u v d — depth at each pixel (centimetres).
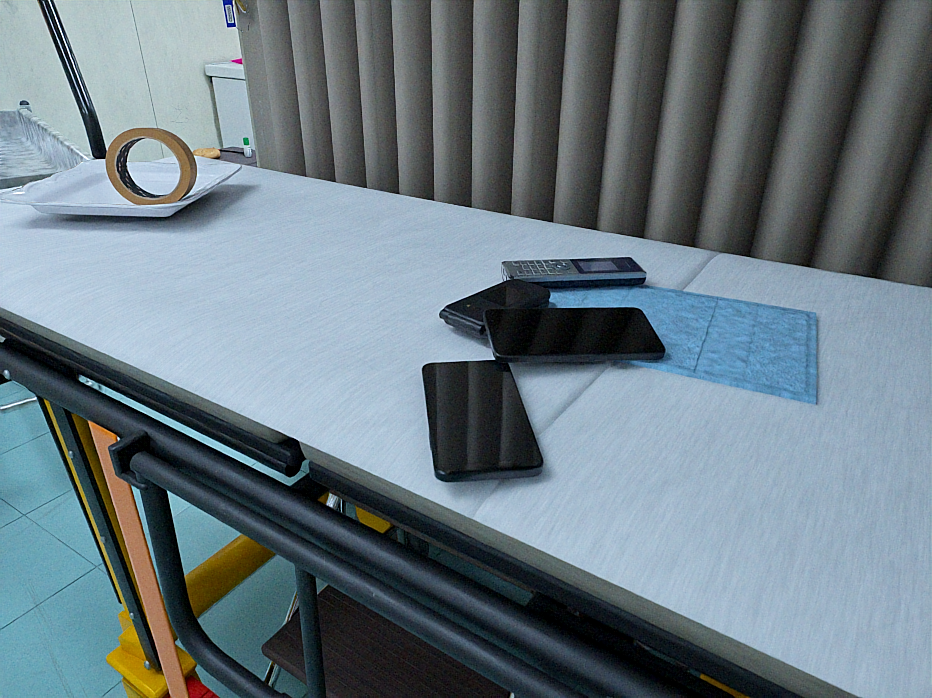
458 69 103.5
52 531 154.8
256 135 141.8
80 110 139.5
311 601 54.1
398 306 66.9
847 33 74.4
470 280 73.2
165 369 57.1
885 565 36.5
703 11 80.5
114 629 131.1
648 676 42.2
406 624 46.5
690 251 81.5
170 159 124.3
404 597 47.7
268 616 133.6
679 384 53.6
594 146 97.1
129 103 240.4
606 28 90.1
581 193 99.6
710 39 82.5
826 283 72.1
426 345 59.4
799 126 79.4
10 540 152.4
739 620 34.1
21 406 151.6
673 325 62.3
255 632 130.3
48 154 176.5
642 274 69.1
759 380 53.4
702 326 62.2
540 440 46.3
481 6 95.2
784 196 83.1
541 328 56.7
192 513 160.0
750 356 57.0
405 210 96.4
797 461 44.8
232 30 266.8
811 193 82.9
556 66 96.4
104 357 67.9
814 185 82.5
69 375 77.2
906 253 79.0
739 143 83.6
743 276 74.1
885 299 68.4
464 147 109.5
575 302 66.9
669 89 87.0
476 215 93.9
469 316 59.1
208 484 61.2
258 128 140.7
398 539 132.3
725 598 35.1
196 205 98.5
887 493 42.0
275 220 92.3
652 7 84.5
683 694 41.2
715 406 50.8
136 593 90.8
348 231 88.2
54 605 136.3
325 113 122.8
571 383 53.6
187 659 99.0
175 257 78.9
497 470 41.7
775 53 79.6
